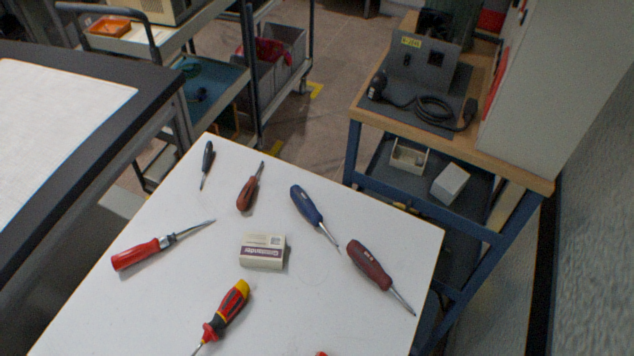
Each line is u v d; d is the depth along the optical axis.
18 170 0.687
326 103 1.993
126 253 0.577
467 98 0.612
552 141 0.455
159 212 0.658
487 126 0.504
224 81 1.358
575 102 0.403
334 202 0.621
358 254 0.521
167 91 0.771
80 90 0.817
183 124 0.877
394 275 0.535
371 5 2.620
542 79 0.412
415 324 0.493
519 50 0.408
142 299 0.567
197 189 0.676
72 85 0.838
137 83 0.792
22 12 1.869
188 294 0.561
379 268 0.511
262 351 0.500
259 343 0.507
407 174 1.015
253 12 1.335
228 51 2.441
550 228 0.620
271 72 1.629
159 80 0.784
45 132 0.744
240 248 0.565
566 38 0.364
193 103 1.304
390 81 0.654
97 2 2.044
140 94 0.764
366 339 0.491
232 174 0.685
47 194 0.633
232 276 0.568
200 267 0.584
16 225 0.604
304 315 0.520
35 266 0.626
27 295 1.235
